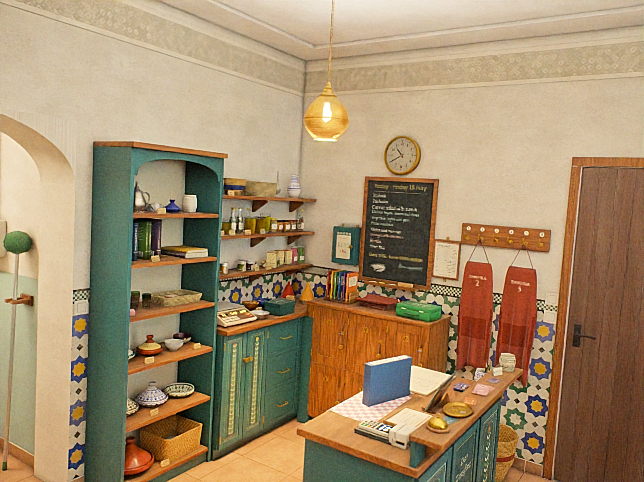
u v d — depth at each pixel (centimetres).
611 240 346.7
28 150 314.0
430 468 231.4
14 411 359.3
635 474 344.4
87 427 324.3
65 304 314.8
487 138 387.1
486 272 385.2
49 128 290.5
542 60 365.0
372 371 278.8
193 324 370.0
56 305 319.8
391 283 430.1
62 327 317.2
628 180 340.4
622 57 339.6
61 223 314.1
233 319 371.5
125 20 321.8
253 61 416.0
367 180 438.7
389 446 237.6
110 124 320.1
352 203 449.9
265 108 433.0
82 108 304.8
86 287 317.2
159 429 366.7
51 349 324.3
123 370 303.9
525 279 370.8
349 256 442.7
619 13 315.3
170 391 365.3
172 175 360.2
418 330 378.1
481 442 292.9
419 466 221.6
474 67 390.2
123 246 300.2
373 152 437.5
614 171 344.5
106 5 310.9
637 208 338.3
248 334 379.7
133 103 331.8
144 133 340.3
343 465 239.2
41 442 333.5
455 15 340.4
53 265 320.1
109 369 310.8
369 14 347.7
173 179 361.2
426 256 414.1
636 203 338.5
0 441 369.0
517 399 381.8
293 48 431.7
